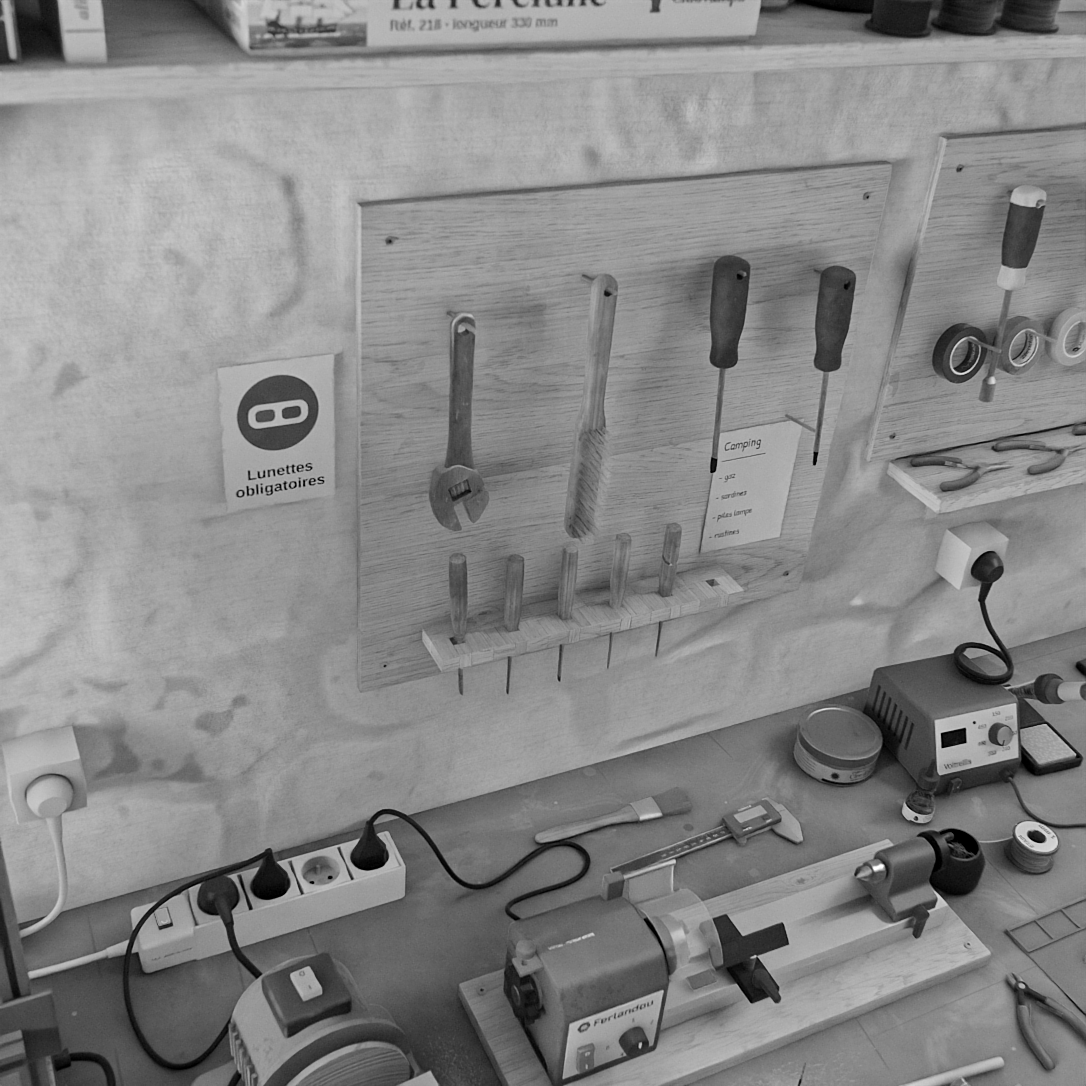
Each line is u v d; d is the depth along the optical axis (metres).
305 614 1.264
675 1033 1.228
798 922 1.319
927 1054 1.250
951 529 1.616
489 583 1.318
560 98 1.099
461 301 1.134
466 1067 1.201
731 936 1.277
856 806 1.527
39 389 1.030
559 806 1.491
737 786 1.540
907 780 1.571
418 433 1.187
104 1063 1.133
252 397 1.109
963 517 1.627
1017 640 1.829
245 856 1.397
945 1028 1.277
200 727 1.279
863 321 1.375
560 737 1.522
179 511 1.143
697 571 1.432
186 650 1.227
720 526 1.418
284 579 1.233
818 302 1.268
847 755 1.532
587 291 1.186
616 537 1.324
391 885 1.344
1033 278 1.430
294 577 1.236
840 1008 1.265
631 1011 1.155
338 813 1.418
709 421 1.333
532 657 1.429
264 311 1.079
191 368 1.080
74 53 0.739
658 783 1.534
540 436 1.249
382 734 1.386
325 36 0.791
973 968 1.336
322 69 0.792
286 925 1.307
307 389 1.128
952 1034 1.272
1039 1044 1.256
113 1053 1.186
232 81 0.773
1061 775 1.599
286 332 1.098
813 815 1.509
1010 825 1.520
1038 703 1.714
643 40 0.886
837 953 1.299
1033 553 1.733
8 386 1.016
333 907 1.323
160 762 1.279
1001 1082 1.231
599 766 1.551
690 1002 1.225
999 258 1.391
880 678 1.603
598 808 1.493
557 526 1.318
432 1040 1.223
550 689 1.471
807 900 1.337
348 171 1.049
